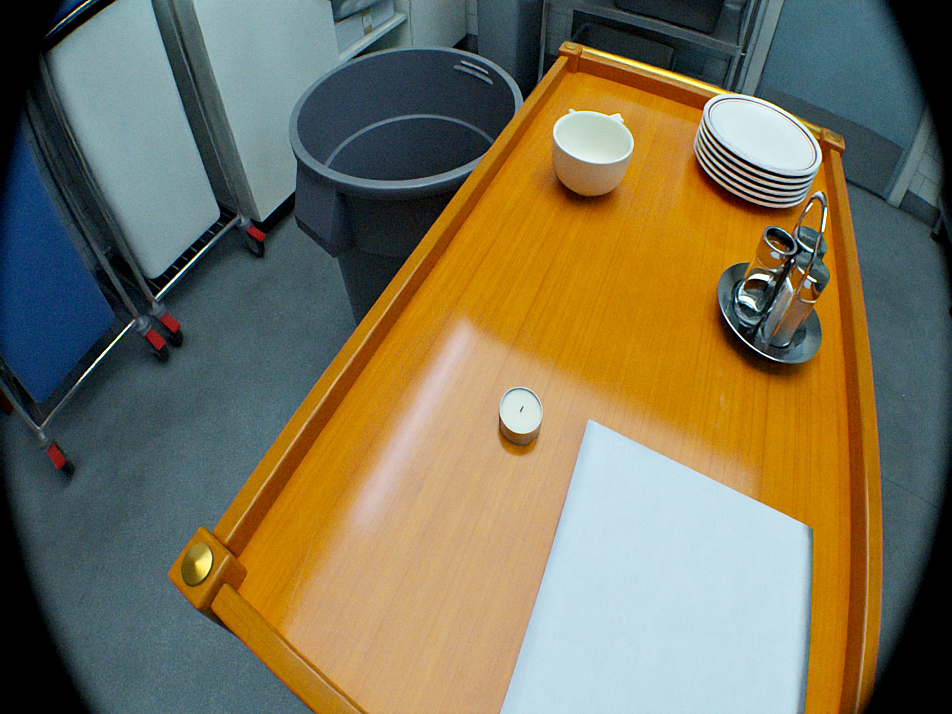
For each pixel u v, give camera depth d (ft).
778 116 1.931
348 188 2.667
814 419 1.252
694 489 1.120
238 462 4.132
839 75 6.074
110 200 4.012
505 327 1.456
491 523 1.103
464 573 1.038
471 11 8.707
